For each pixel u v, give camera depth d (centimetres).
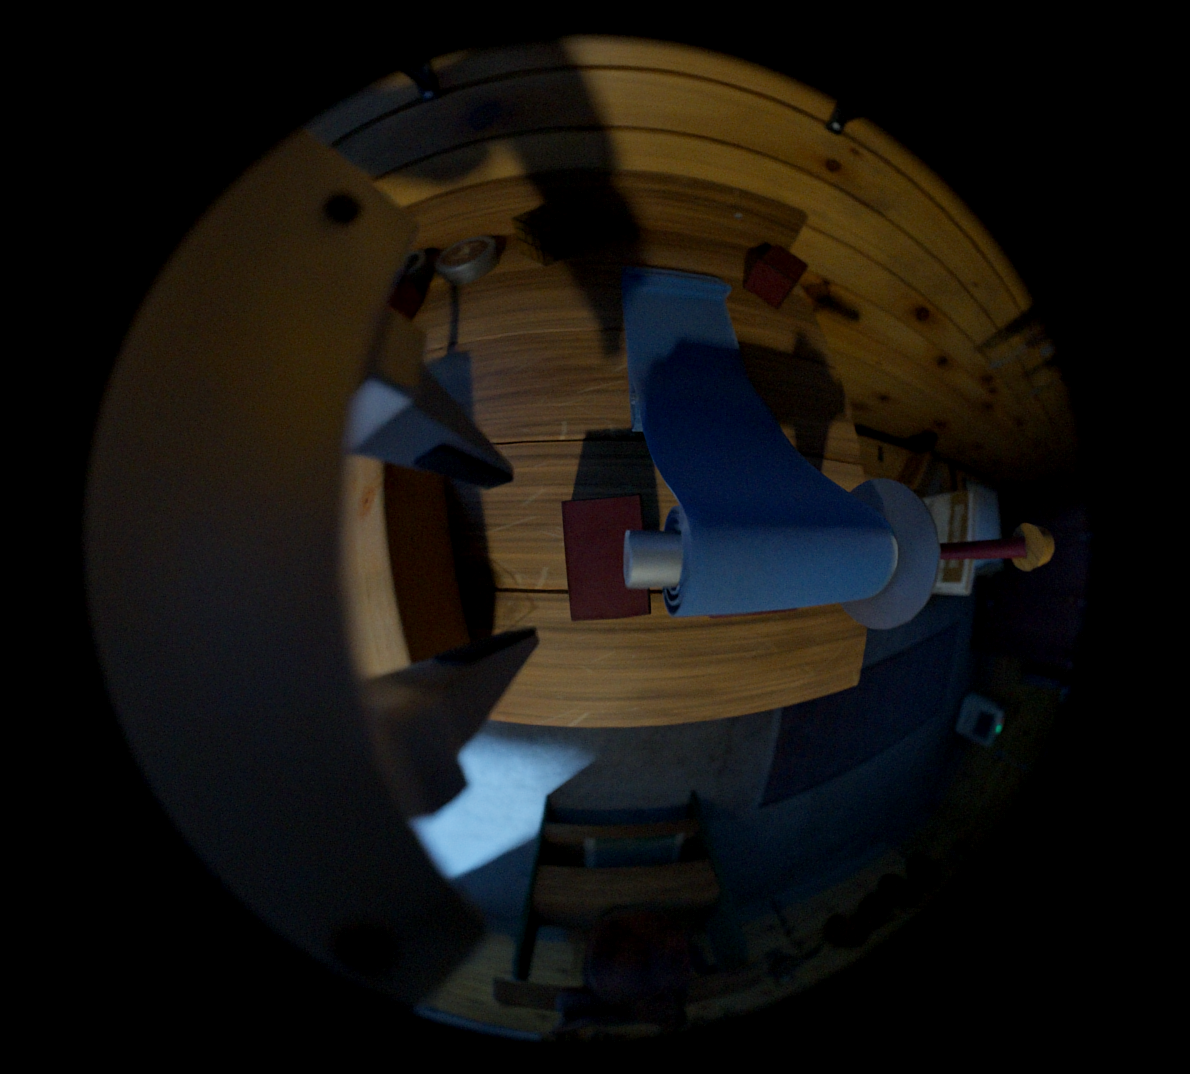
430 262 25.5
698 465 13.7
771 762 102.7
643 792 104.7
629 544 10.0
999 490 75.3
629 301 22.2
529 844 103.6
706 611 9.8
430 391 5.1
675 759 105.5
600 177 16.8
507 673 6.2
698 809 90.8
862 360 41.9
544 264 24.0
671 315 21.9
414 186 14.4
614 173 16.1
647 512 22.4
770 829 98.5
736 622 21.7
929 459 50.4
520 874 101.4
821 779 99.5
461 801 106.5
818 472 13.9
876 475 61.1
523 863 102.3
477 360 23.8
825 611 21.3
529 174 16.3
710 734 105.7
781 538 8.7
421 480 18.8
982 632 84.8
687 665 21.6
